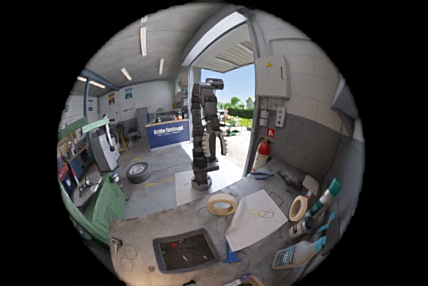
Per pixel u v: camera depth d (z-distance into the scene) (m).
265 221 0.268
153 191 1.374
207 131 0.273
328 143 0.335
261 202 0.355
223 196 0.284
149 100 4.224
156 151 2.832
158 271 0.089
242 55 1.667
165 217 0.295
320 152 0.425
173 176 1.777
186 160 2.348
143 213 0.962
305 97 0.417
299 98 0.476
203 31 0.644
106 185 0.663
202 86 0.272
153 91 4.086
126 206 0.967
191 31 0.749
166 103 4.873
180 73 3.059
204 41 0.908
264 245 0.181
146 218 0.270
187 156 2.540
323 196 0.146
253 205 0.347
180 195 0.588
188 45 1.265
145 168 1.635
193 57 1.593
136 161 2.225
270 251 0.153
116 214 0.630
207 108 0.261
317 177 0.464
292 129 0.651
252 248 0.182
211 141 0.588
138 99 3.809
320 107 0.319
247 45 1.111
